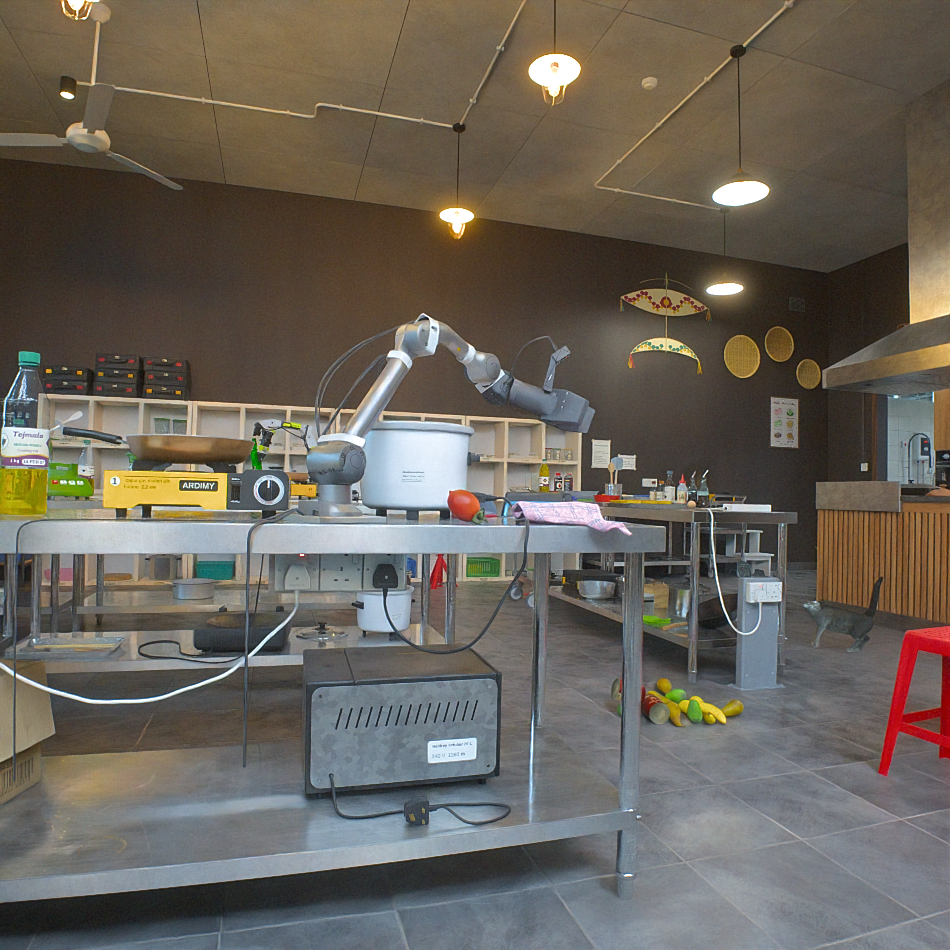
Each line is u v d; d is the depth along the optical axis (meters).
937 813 1.738
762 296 7.882
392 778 1.401
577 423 1.562
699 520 3.005
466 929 1.262
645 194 6.204
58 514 1.276
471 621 4.414
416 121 5.020
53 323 5.717
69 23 3.917
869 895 1.369
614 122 5.001
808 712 2.611
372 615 2.953
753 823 1.700
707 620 3.230
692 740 2.302
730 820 1.717
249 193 6.215
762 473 7.832
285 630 2.650
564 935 1.248
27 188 5.666
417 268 6.672
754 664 2.953
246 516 1.409
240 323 6.176
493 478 6.853
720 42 4.033
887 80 4.308
